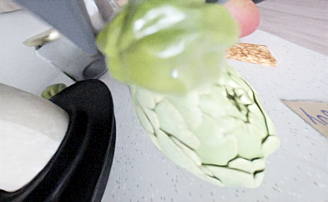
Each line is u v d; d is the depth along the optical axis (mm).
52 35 151
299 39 970
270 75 139
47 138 96
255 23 162
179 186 93
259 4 1682
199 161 61
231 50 170
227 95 76
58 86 197
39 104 100
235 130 60
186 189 91
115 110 150
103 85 154
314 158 90
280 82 131
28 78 226
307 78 130
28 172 88
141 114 81
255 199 83
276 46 173
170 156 70
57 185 95
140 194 95
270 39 187
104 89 150
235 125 61
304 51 157
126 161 111
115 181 104
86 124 124
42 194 91
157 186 96
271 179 87
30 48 242
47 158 95
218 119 61
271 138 66
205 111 63
